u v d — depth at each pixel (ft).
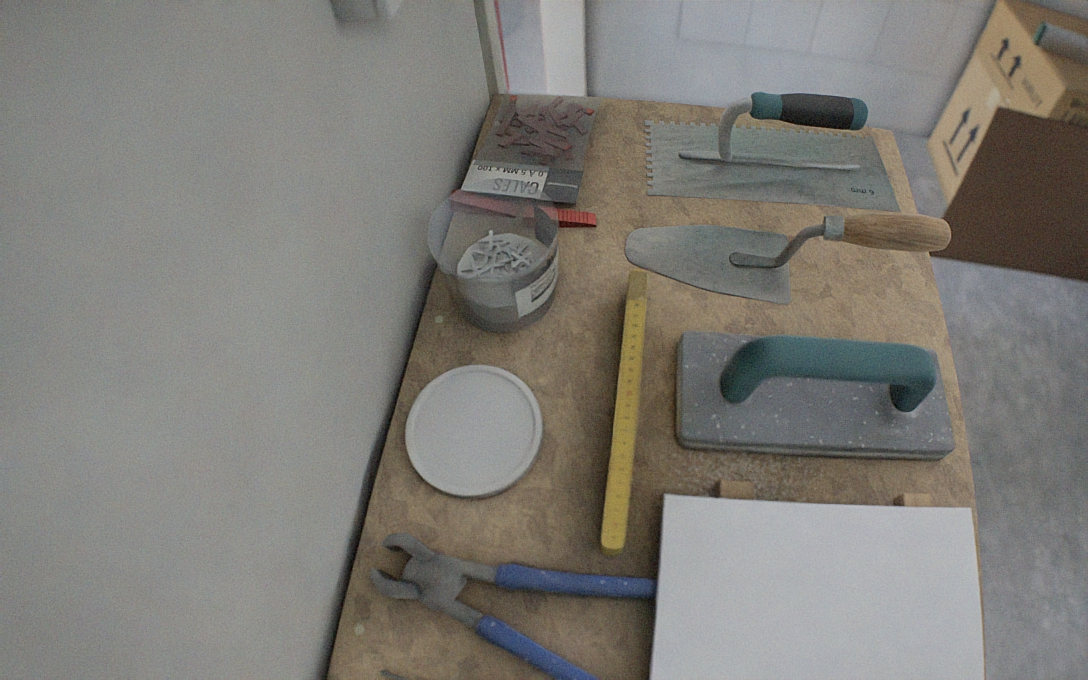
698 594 1.185
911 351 1.226
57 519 0.550
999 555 3.412
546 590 1.249
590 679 1.132
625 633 1.227
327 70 1.074
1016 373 4.114
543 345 1.626
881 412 1.374
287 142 0.981
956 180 4.881
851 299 1.624
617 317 1.654
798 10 4.677
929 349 1.451
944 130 5.098
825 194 1.837
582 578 1.243
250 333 0.944
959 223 4.420
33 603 0.503
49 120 0.495
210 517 0.856
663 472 1.416
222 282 0.853
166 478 0.750
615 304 1.677
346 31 1.118
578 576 1.248
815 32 4.828
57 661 0.527
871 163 1.903
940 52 4.611
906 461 1.361
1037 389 4.017
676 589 1.195
